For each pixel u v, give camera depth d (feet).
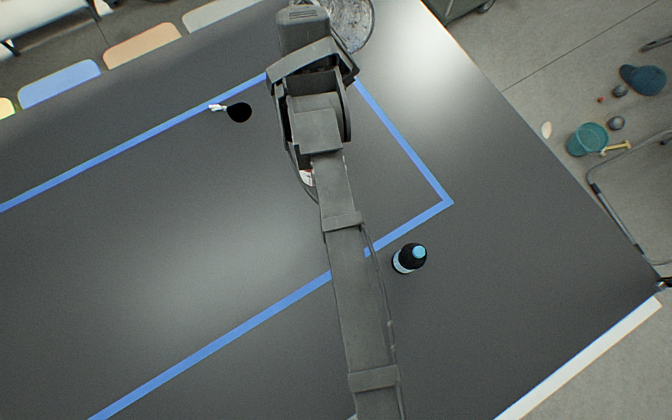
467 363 2.532
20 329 2.546
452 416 2.431
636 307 2.666
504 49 6.777
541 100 6.458
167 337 2.548
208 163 2.948
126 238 2.752
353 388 0.839
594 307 2.661
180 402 2.428
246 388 2.460
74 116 3.055
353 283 0.950
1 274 2.657
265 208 2.843
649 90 6.417
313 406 2.435
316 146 1.093
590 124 5.868
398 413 0.822
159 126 3.040
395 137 3.048
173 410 2.413
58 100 3.098
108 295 2.626
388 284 2.684
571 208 2.888
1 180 2.873
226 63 3.240
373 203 2.871
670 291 5.489
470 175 2.958
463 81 3.228
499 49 6.774
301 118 1.126
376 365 0.865
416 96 3.173
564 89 6.536
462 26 6.920
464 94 3.188
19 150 2.953
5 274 2.657
